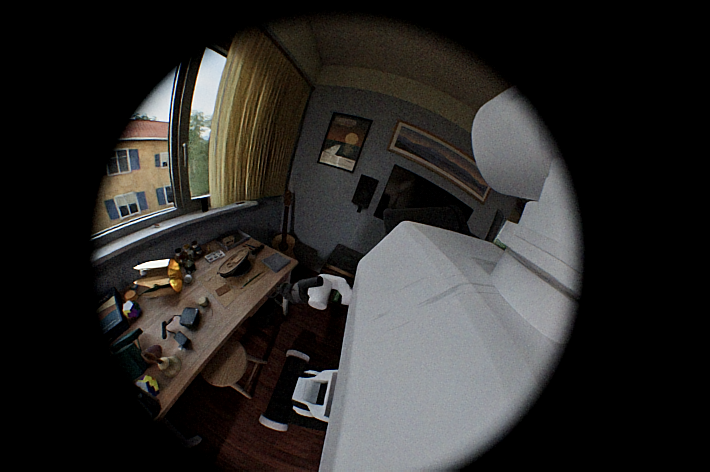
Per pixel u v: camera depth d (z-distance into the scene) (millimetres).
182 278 461
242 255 690
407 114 775
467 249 73
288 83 552
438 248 67
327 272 1265
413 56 350
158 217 389
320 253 1765
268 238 1581
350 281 1242
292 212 1596
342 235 1562
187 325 312
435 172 951
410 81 582
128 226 233
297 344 1073
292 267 871
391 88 674
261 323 1033
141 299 257
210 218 715
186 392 366
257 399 579
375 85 694
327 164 1202
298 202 1513
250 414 472
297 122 933
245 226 1114
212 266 614
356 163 1129
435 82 488
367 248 1548
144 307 248
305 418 499
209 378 358
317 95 853
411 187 1050
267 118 647
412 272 66
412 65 431
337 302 1492
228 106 374
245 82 338
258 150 783
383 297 68
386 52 393
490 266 53
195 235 640
